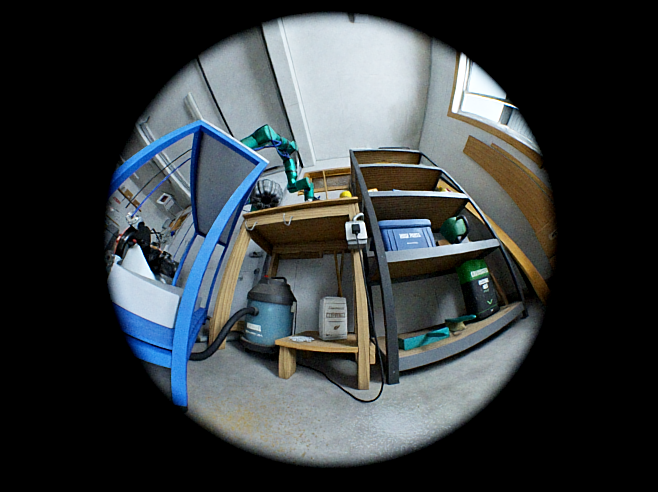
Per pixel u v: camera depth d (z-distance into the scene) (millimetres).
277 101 1336
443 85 639
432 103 1038
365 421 109
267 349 431
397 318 768
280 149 892
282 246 1061
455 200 719
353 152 1269
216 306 454
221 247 1370
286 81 945
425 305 768
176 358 74
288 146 876
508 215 546
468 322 397
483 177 772
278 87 1064
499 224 672
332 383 293
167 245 1916
